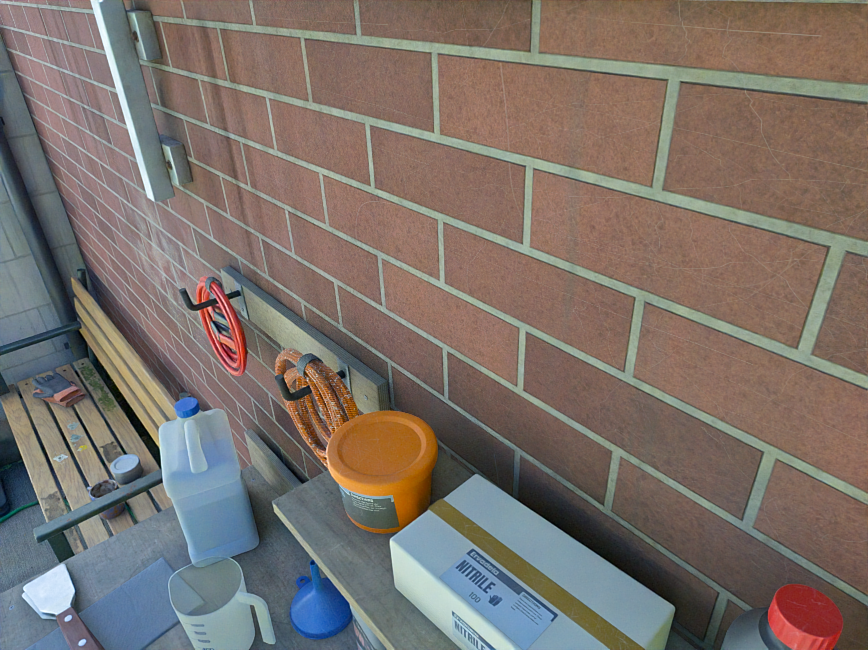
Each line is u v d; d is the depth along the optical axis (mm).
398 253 680
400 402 808
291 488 1264
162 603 1143
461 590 517
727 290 394
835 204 328
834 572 408
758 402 406
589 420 538
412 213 632
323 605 1082
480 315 605
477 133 517
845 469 377
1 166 2265
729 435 432
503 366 606
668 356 448
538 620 491
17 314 2555
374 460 640
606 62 401
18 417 2348
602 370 505
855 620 409
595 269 472
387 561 630
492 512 589
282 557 1223
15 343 2449
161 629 1097
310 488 722
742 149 355
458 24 489
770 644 361
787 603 354
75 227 2468
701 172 379
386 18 553
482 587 519
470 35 483
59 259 2578
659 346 451
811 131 324
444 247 610
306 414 917
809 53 312
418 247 646
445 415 729
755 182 356
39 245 2436
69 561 1236
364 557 635
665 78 375
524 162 488
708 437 447
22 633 1105
